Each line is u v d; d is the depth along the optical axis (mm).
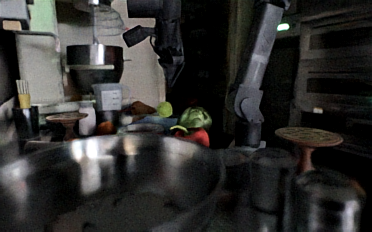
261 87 2586
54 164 308
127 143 361
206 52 3957
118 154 359
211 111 3690
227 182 394
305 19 1860
